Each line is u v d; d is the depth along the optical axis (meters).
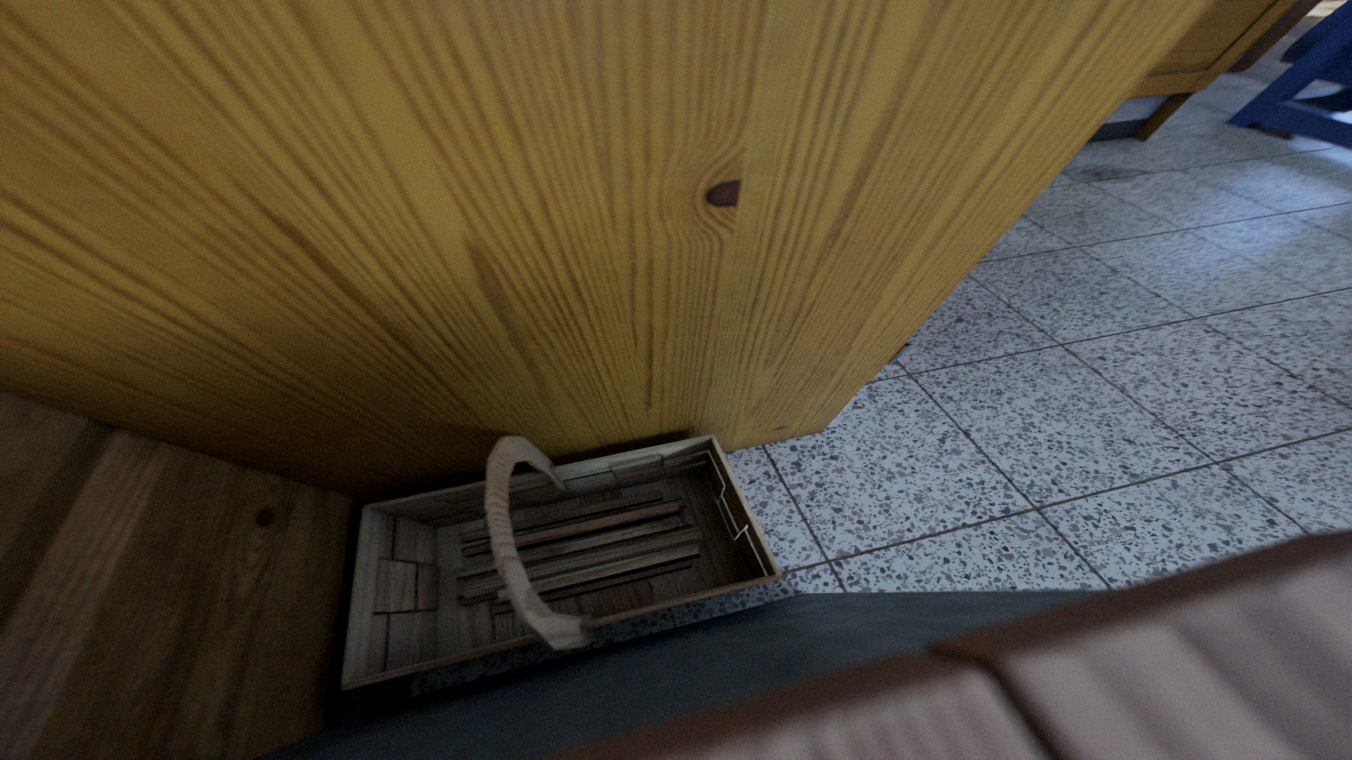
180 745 0.249
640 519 0.537
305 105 0.142
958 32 0.168
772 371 0.414
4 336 0.193
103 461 0.264
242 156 0.151
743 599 0.509
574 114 0.163
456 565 0.534
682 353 0.344
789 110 0.181
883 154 0.213
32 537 0.220
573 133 0.170
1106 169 1.208
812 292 0.308
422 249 0.202
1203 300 0.844
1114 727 0.066
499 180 0.180
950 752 0.065
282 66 0.132
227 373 0.247
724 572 0.526
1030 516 0.569
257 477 0.357
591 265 0.236
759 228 0.239
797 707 0.074
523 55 0.143
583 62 0.149
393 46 0.133
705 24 0.147
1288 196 1.100
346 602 0.447
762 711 0.076
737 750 0.066
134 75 0.126
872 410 0.683
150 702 0.242
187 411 0.269
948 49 0.174
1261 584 0.080
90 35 0.117
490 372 0.307
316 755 0.224
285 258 0.190
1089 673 0.071
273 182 0.161
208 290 0.196
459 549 0.546
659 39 0.148
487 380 0.315
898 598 0.261
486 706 0.245
